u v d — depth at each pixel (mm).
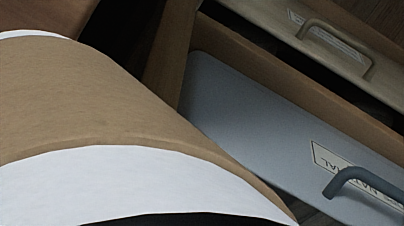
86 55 120
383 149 719
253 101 645
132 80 115
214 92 614
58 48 120
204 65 650
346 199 587
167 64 545
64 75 102
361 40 1065
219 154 85
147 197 66
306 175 582
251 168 540
